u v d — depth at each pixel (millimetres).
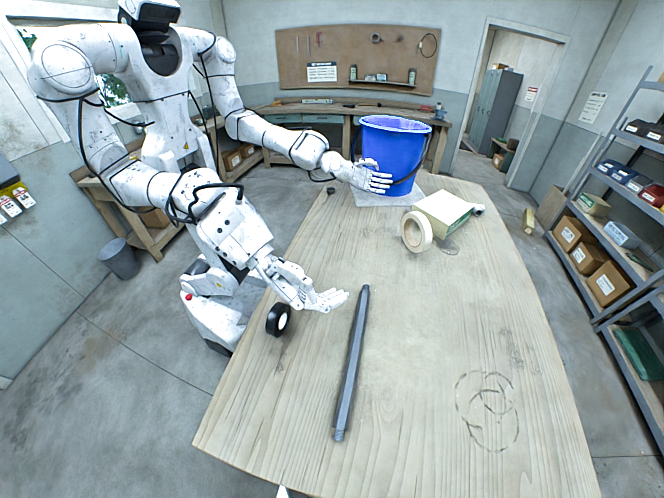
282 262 321
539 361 363
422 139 675
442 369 379
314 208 765
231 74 563
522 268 563
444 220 622
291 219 2172
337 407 327
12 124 716
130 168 378
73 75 219
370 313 476
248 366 386
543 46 2152
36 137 861
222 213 319
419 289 520
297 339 432
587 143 1663
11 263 846
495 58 3692
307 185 2686
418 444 287
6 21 512
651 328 941
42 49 169
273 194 2541
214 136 2111
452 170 3217
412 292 514
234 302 1135
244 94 2879
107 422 811
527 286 514
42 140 900
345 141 2610
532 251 1867
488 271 557
